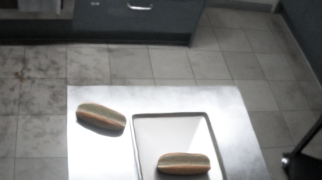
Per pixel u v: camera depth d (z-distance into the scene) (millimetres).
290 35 3226
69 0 2261
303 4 2928
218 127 1207
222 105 1274
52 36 2600
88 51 2609
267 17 3340
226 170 1103
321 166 2059
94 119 1093
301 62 2995
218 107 1265
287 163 2159
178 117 1202
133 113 1160
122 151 1083
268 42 3081
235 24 3156
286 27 3299
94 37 2675
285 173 2223
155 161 1080
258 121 2468
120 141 1105
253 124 2442
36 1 2209
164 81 2550
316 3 2748
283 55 3005
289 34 3233
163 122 1179
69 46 2608
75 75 2440
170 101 1243
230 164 1120
